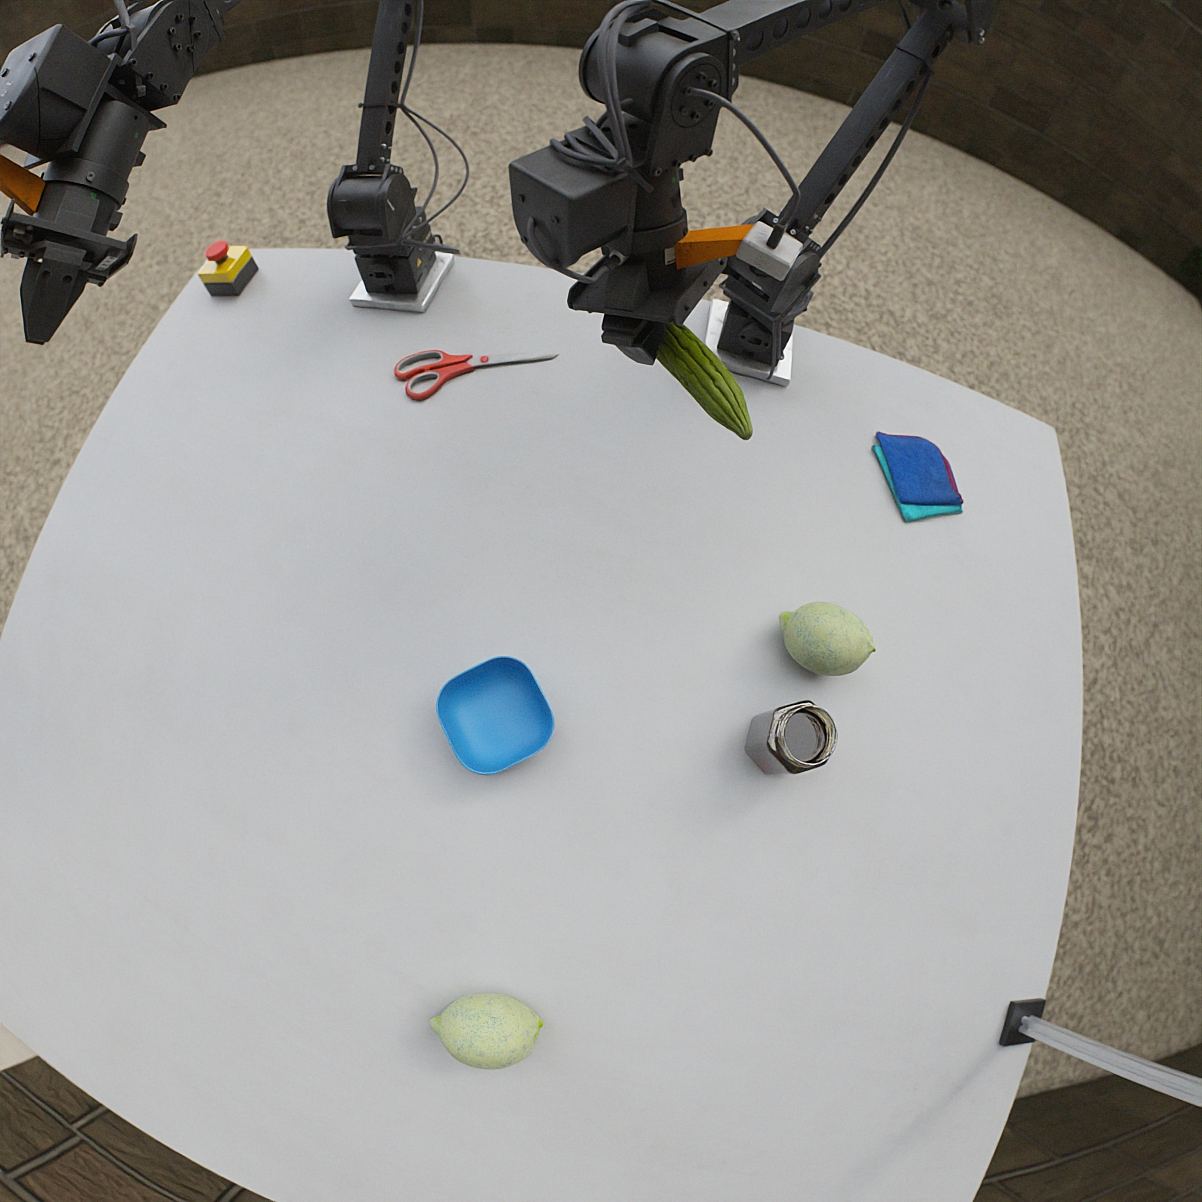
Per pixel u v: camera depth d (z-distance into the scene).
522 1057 0.402
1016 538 0.648
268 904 0.473
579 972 0.476
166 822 0.487
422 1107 0.417
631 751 0.545
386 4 0.395
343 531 0.600
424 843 0.507
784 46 2.310
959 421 0.701
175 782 0.502
